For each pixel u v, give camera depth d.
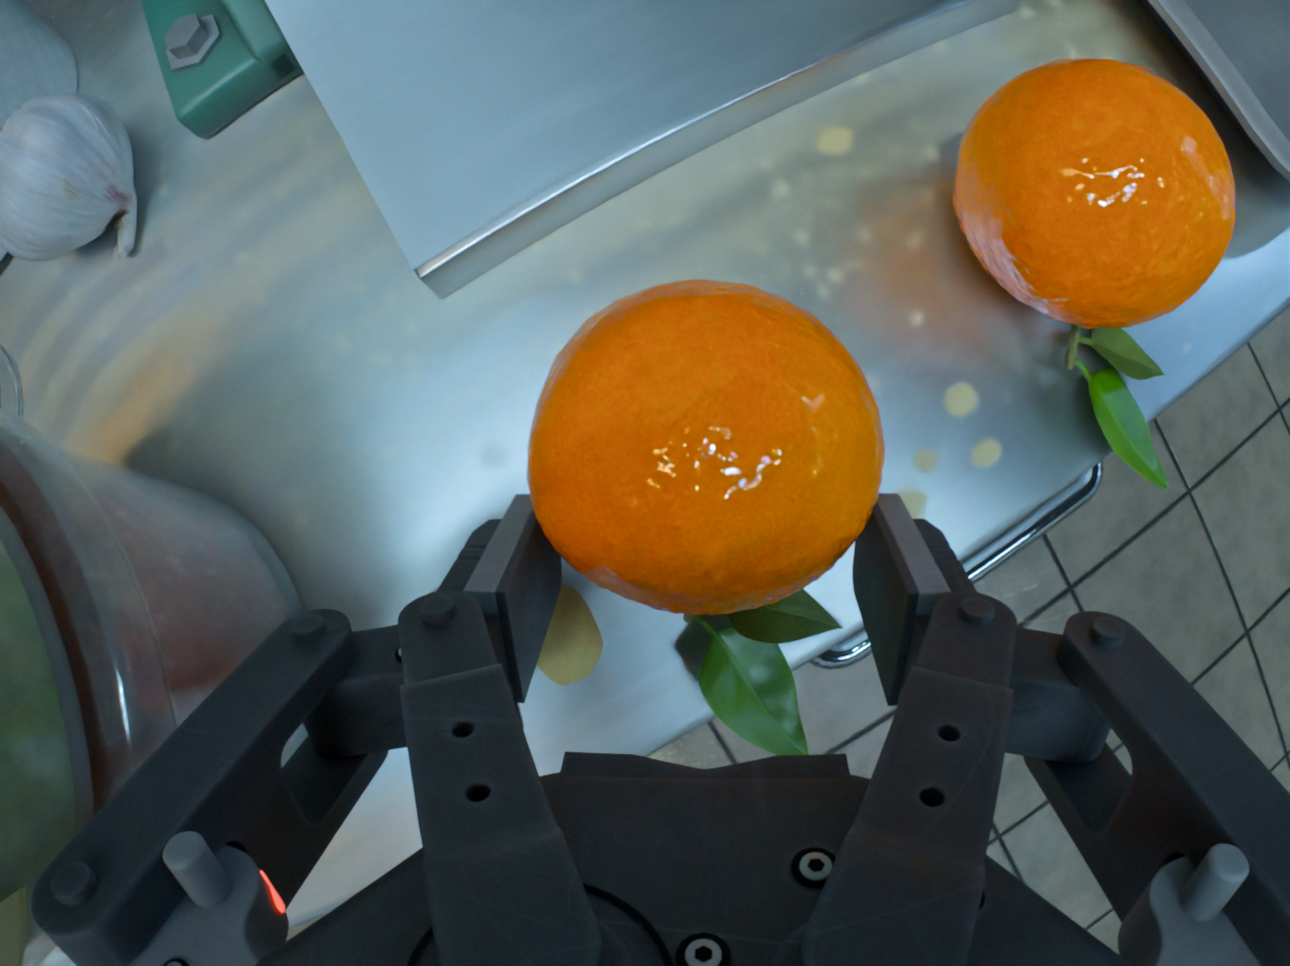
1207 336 0.156
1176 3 0.137
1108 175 0.103
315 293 0.162
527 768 0.064
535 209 0.146
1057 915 0.051
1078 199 0.107
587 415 0.103
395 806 0.156
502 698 0.073
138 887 0.052
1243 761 0.060
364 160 0.144
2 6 0.127
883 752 0.064
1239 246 0.157
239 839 0.068
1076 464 0.156
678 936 0.053
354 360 0.161
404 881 0.057
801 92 0.156
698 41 0.145
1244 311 0.156
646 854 0.061
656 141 0.146
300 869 0.078
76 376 0.164
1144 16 0.161
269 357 0.162
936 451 0.157
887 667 0.109
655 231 0.161
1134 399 0.153
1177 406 1.024
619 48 0.145
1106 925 0.981
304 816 0.080
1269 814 0.053
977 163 0.125
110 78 0.169
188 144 0.166
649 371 0.101
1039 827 0.997
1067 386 0.156
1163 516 1.016
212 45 0.150
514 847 0.053
